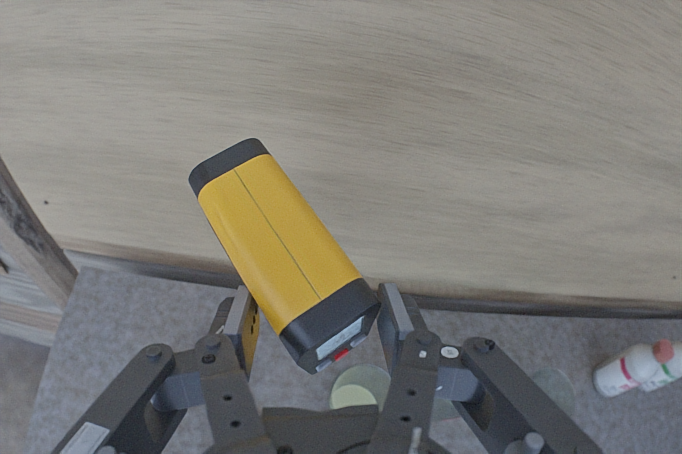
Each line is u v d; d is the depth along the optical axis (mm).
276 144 335
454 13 235
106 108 295
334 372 456
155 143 331
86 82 271
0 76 251
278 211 152
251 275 142
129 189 382
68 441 69
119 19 230
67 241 500
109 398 85
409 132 322
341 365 464
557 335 546
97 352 403
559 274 515
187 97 292
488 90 284
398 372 97
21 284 641
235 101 297
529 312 659
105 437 73
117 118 305
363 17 241
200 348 110
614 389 468
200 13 234
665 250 465
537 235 439
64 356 387
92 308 433
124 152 338
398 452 70
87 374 384
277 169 163
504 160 344
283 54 264
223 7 232
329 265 145
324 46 259
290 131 323
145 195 390
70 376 376
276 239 147
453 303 624
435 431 432
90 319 424
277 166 165
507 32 243
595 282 537
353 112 307
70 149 331
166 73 272
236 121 314
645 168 340
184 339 441
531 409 89
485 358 110
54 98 280
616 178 355
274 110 305
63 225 438
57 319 788
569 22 230
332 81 283
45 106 286
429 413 83
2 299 725
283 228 149
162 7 227
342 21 243
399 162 351
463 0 227
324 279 142
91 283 452
